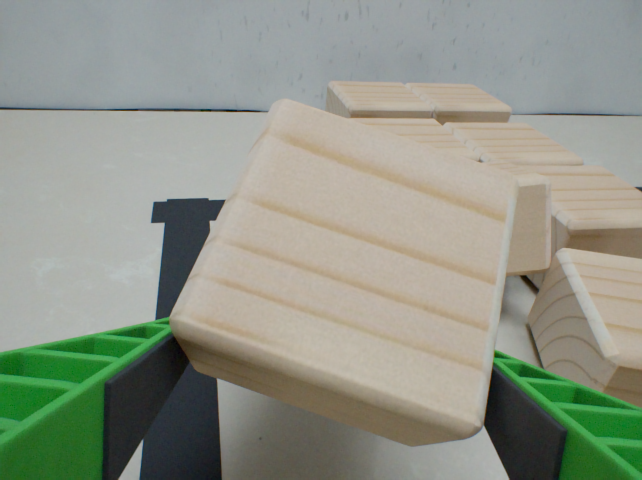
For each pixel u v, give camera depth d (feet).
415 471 0.554
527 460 0.283
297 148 0.396
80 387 0.234
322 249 0.359
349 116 1.181
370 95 1.254
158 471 0.527
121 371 0.272
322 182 0.384
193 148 1.264
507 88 1.703
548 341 0.677
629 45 1.716
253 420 0.592
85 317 0.716
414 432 0.361
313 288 0.345
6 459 0.176
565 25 1.621
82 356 0.283
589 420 0.276
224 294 0.335
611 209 0.810
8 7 1.262
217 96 1.515
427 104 1.229
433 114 1.234
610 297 0.602
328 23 1.452
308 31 1.449
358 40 1.507
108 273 0.806
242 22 1.408
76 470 0.231
